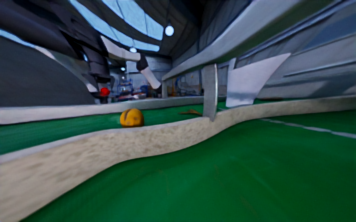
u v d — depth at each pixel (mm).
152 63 8002
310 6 50
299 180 85
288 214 66
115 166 82
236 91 317
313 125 197
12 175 61
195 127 110
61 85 1334
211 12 3064
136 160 89
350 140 158
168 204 57
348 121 230
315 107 261
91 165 72
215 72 92
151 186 64
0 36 1185
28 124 244
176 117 270
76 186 76
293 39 1689
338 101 273
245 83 292
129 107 345
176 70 207
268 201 67
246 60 2032
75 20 255
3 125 268
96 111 289
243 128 157
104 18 4466
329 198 80
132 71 7330
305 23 1662
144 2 3523
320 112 291
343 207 78
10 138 181
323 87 580
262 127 166
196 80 4756
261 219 60
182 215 54
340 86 563
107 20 4611
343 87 561
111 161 78
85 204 66
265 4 54
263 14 54
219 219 55
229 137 127
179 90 5630
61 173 67
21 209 67
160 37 4885
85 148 66
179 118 260
